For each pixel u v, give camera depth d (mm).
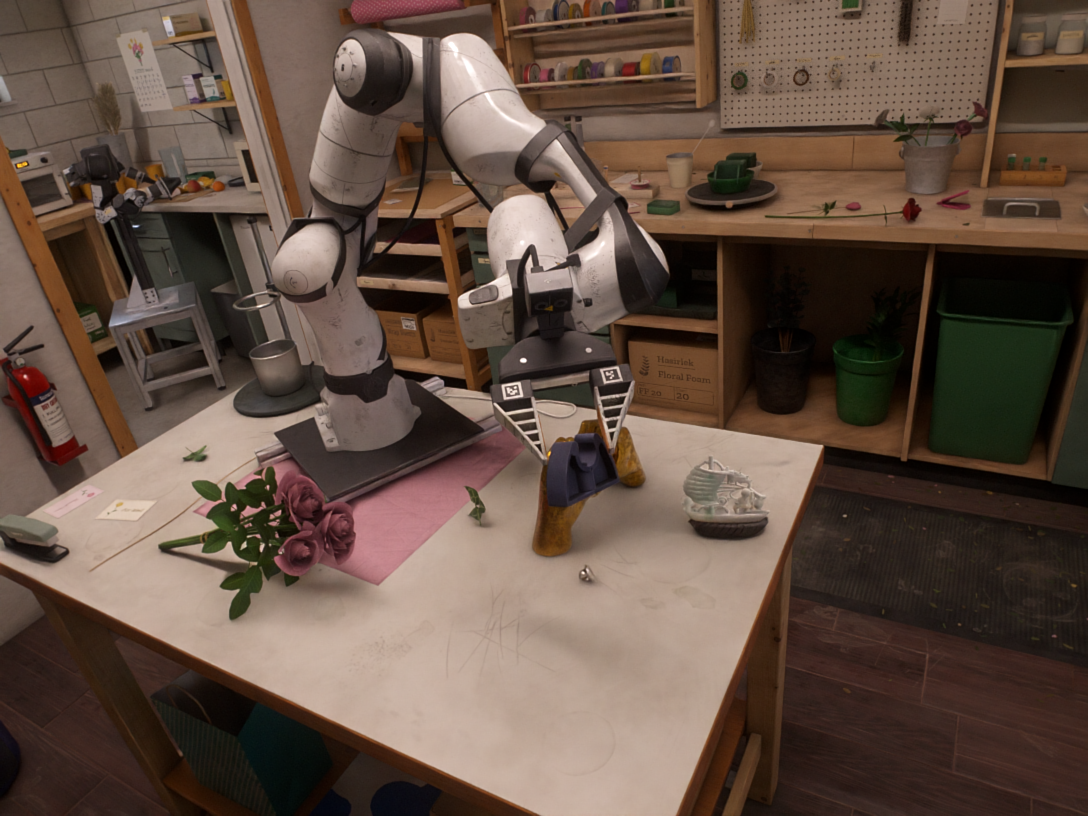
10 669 2237
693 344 2750
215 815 1468
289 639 975
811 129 2688
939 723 1715
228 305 4028
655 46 2790
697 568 1000
